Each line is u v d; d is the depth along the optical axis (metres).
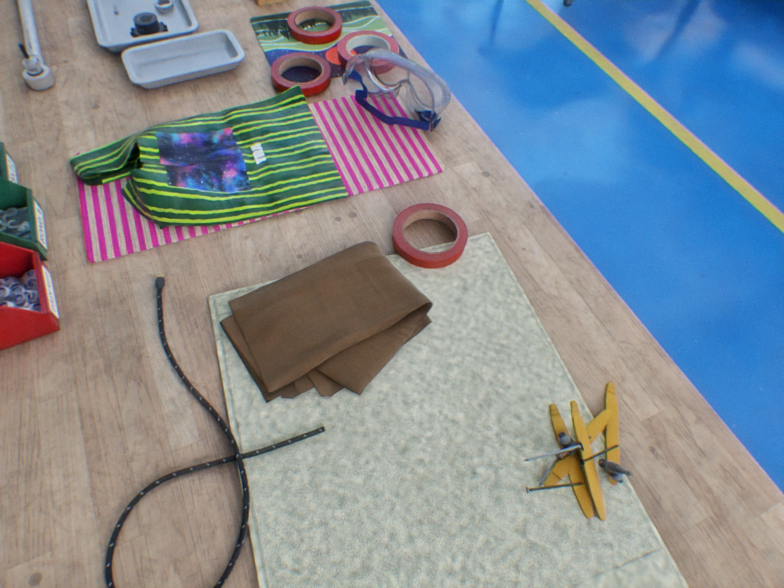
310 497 0.541
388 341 0.627
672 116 2.380
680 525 0.548
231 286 0.684
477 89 2.417
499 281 0.705
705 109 2.422
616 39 2.714
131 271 0.689
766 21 2.895
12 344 0.615
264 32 1.007
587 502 0.548
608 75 2.532
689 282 1.857
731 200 2.098
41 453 0.555
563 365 0.640
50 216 0.733
